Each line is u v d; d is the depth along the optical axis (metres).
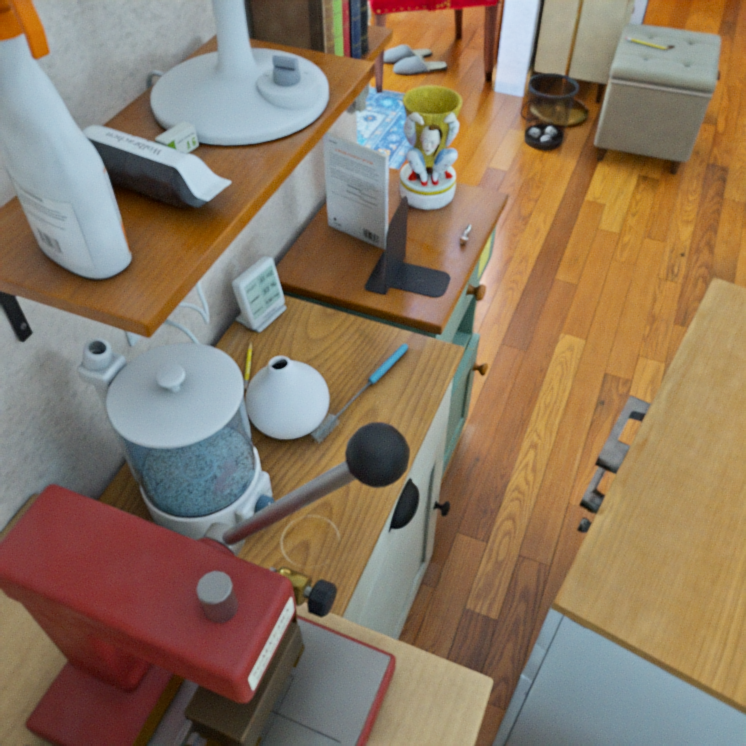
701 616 0.965
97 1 0.827
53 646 0.830
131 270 0.688
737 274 2.593
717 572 1.006
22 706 0.787
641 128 2.883
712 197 2.894
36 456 0.954
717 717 0.942
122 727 0.735
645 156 3.089
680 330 2.414
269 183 0.781
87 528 0.616
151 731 0.714
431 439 1.300
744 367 1.252
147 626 0.560
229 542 0.619
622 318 2.453
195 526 0.972
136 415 0.864
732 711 0.914
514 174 3.011
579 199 2.894
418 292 1.358
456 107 1.422
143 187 0.734
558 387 2.257
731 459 1.128
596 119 3.288
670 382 1.231
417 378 1.222
